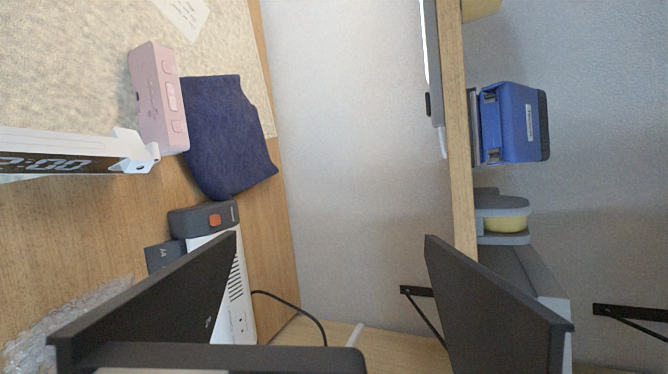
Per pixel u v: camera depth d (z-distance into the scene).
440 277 0.106
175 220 0.444
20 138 0.242
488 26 0.527
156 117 0.402
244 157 0.588
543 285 0.348
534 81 0.508
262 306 0.655
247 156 0.597
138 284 0.067
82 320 0.051
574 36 0.476
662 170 0.451
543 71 0.501
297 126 0.747
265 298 0.666
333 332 0.713
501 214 0.366
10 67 0.305
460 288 0.090
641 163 0.461
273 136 0.733
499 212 0.367
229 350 0.051
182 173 0.490
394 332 0.683
